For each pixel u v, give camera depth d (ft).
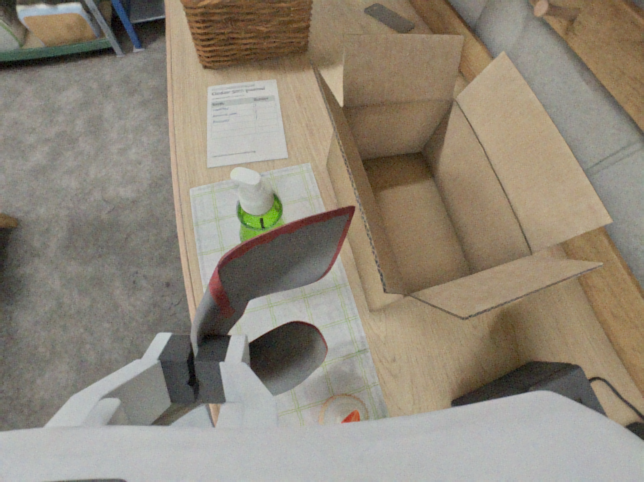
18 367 3.610
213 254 1.535
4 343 3.697
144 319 4.058
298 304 1.487
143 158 5.001
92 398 0.205
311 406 1.318
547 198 1.075
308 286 1.527
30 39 5.322
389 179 1.785
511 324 1.547
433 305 0.891
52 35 5.148
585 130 1.555
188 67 2.010
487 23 2.000
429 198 1.766
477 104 1.318
